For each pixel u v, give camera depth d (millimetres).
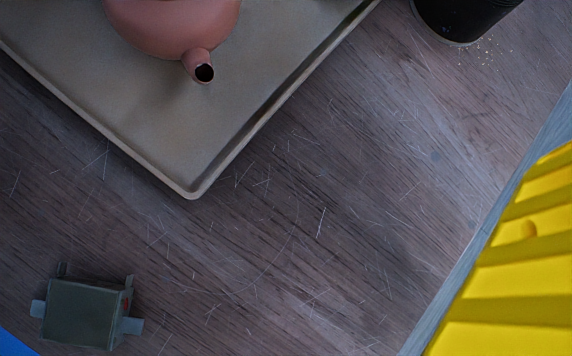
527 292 77
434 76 352
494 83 378
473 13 305
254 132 271
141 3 200
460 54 363
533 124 396
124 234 258
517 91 389
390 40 336
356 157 323
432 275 349
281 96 279
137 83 257
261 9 290
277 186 299
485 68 374
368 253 326
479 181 369
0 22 218
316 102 310
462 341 66
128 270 259
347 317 319
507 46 385
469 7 300
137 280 261
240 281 288
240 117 285
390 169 334
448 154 356
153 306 265
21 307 231
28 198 234
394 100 336
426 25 343
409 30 343
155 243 266
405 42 341
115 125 252
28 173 234
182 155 269
